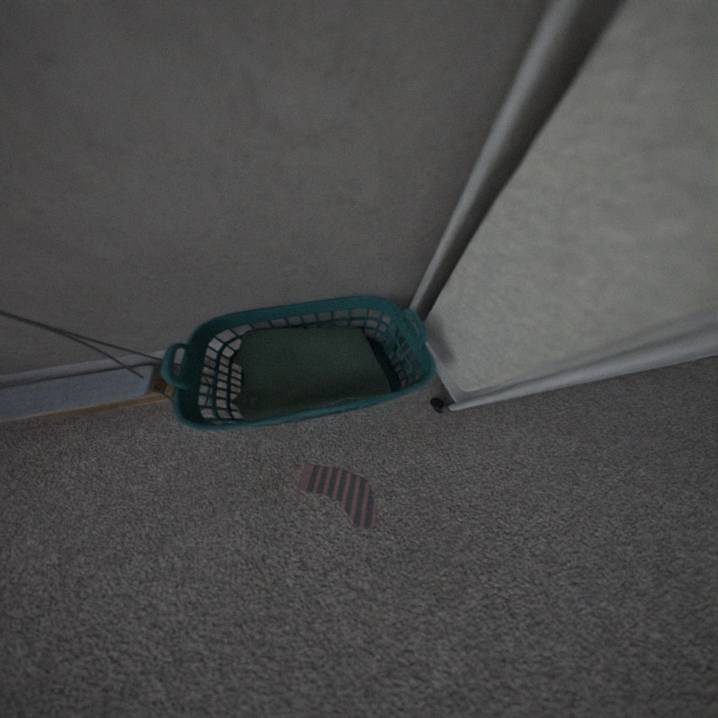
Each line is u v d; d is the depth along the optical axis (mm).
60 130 203
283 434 527
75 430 538
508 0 185
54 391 510
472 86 230
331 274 450
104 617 349
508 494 447
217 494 452
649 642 328
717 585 364
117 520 426
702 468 473
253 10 167
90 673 316
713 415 547
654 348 157
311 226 342
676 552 390
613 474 468
